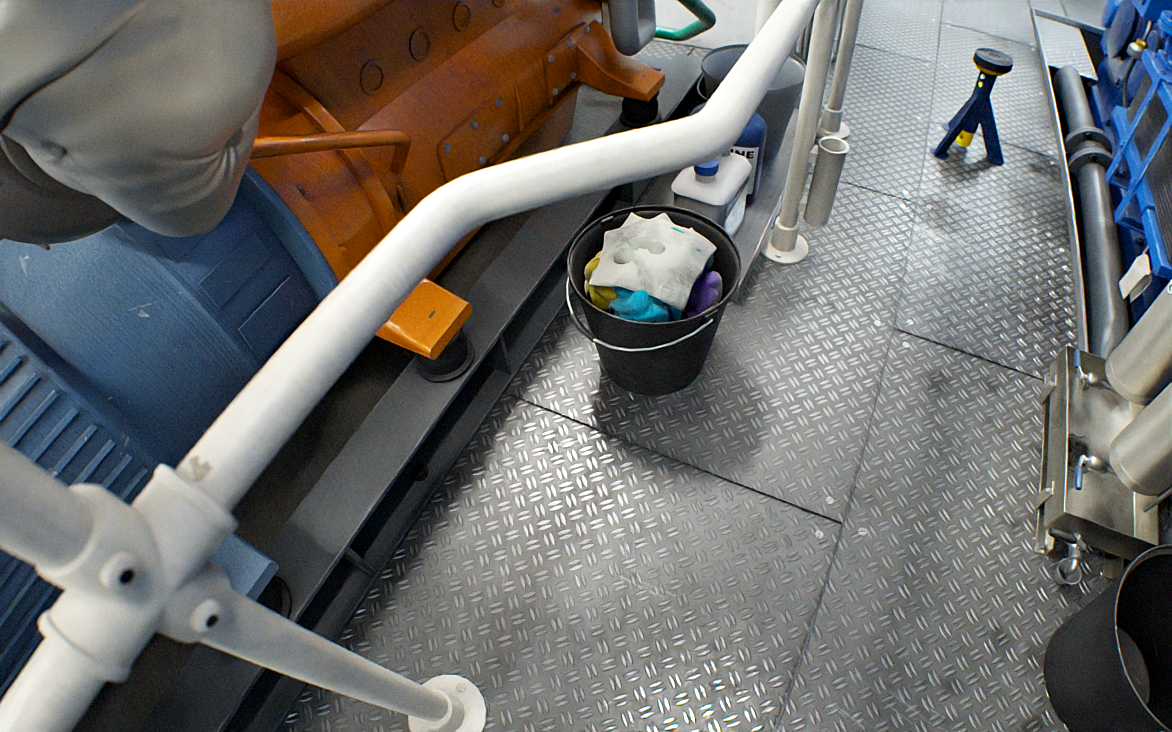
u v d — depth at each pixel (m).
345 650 0.531
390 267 0.417
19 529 0.215
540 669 0.889
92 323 0.634
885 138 1.671
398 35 0.944
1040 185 1.507
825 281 1.329
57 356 0.601
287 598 0.820
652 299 0.976
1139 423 0.752
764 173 1.582
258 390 0.354
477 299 1.167
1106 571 0.863
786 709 0.819
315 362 0.374
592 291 1.045
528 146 1.451
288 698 0.864
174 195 0.439
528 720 0.843
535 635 0.922
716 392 1.173
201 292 0.727
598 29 1.414
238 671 0.765
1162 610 0.724
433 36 1.019
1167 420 0.688
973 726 0.762
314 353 0.375
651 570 0.972
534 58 1.252
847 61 1.506
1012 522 0.948
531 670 0.889
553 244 1.246
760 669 0.859
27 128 0.315
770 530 0.994
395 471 0.951
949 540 0.945
